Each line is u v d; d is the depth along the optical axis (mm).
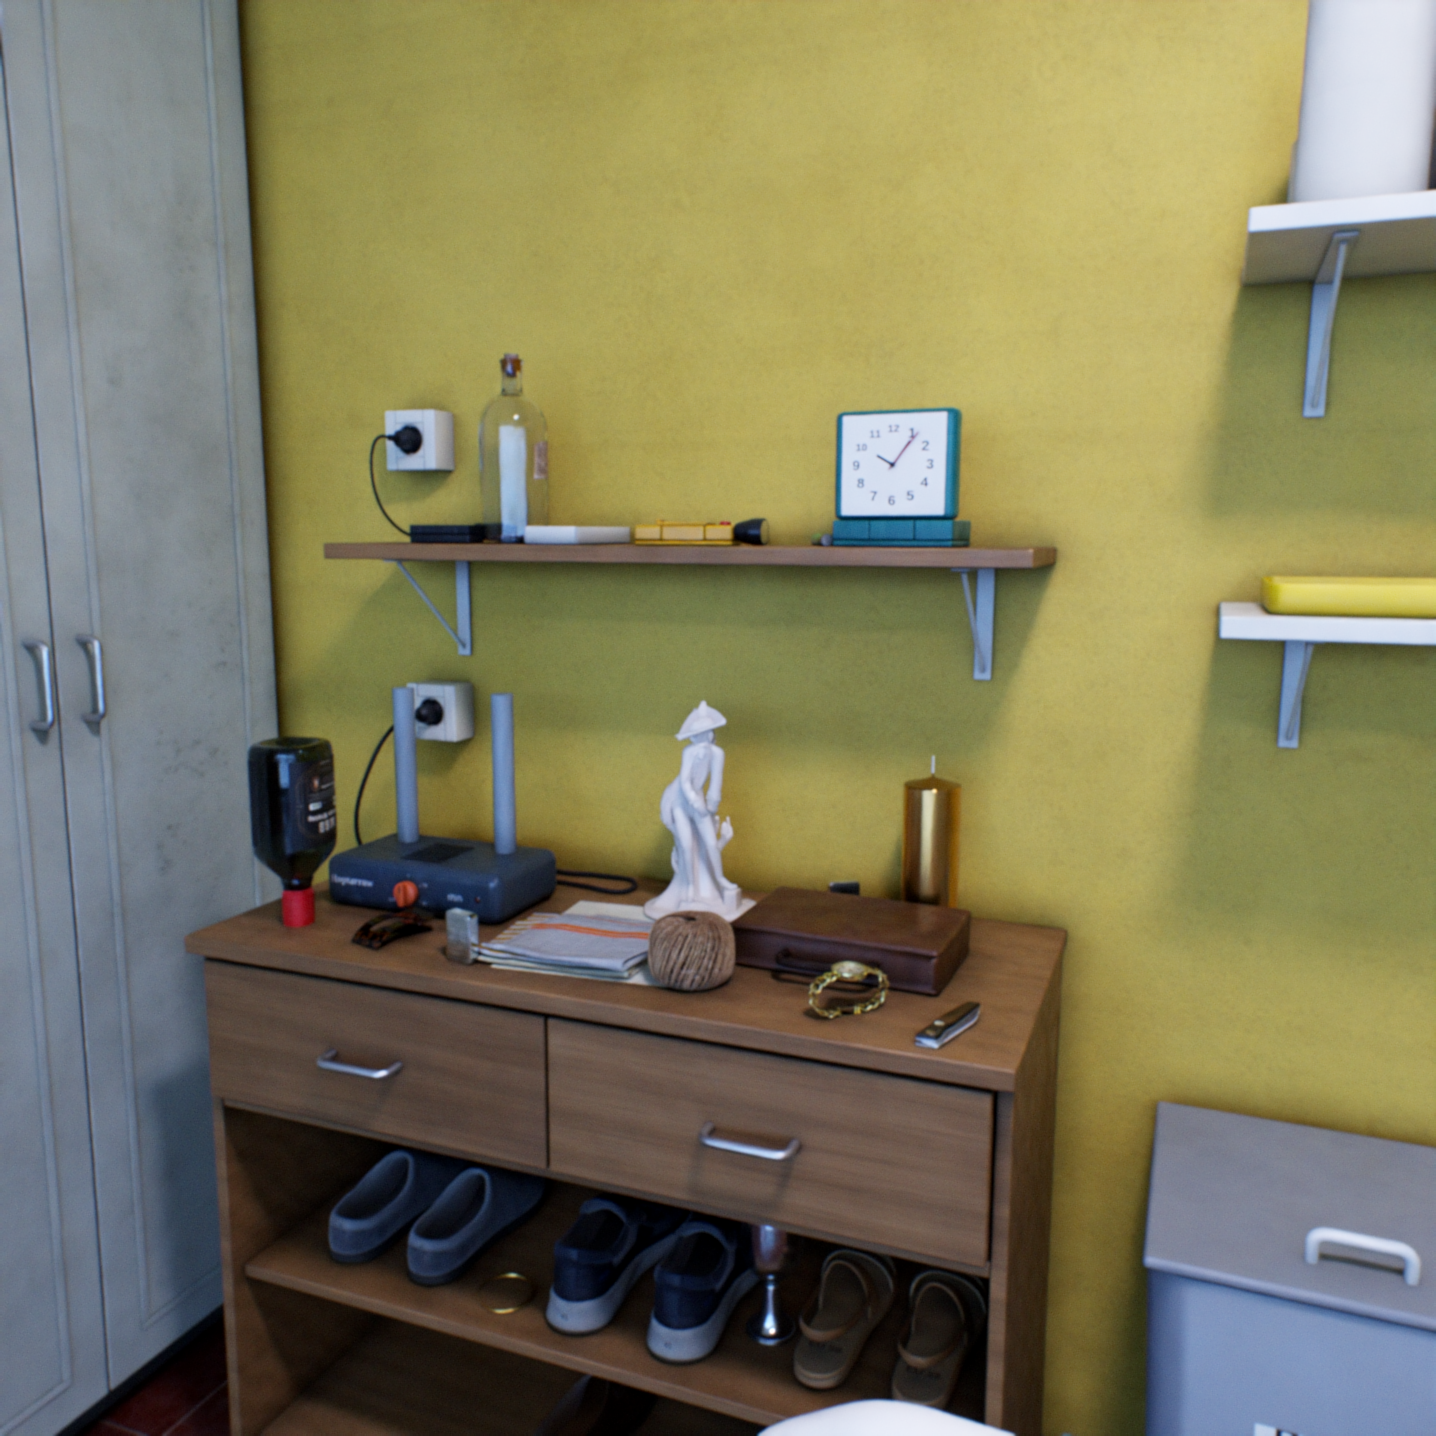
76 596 1528
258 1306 1572
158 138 1605
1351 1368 1081
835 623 1543
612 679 1672
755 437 1548
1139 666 1414
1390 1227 1182
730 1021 1192
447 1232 1582
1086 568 1420
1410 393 1277
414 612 1778
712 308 1545
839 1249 1485
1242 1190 1245
